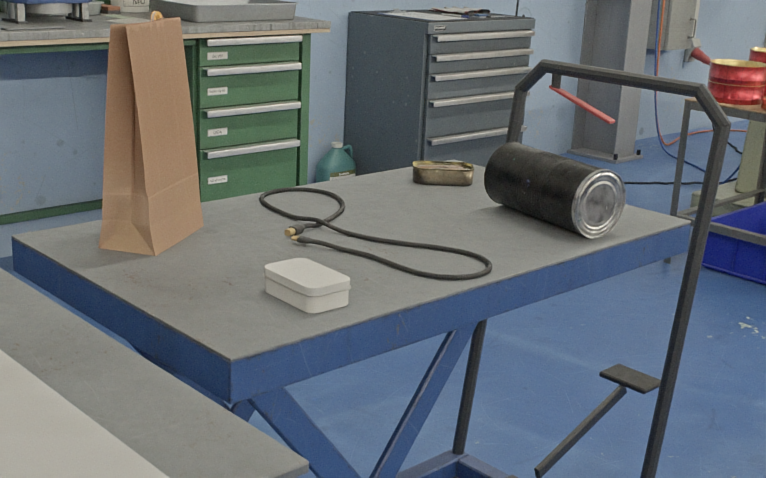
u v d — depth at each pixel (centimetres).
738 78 367.7
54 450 80.3
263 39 349.3
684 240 155.7
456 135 442.9
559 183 143.3
